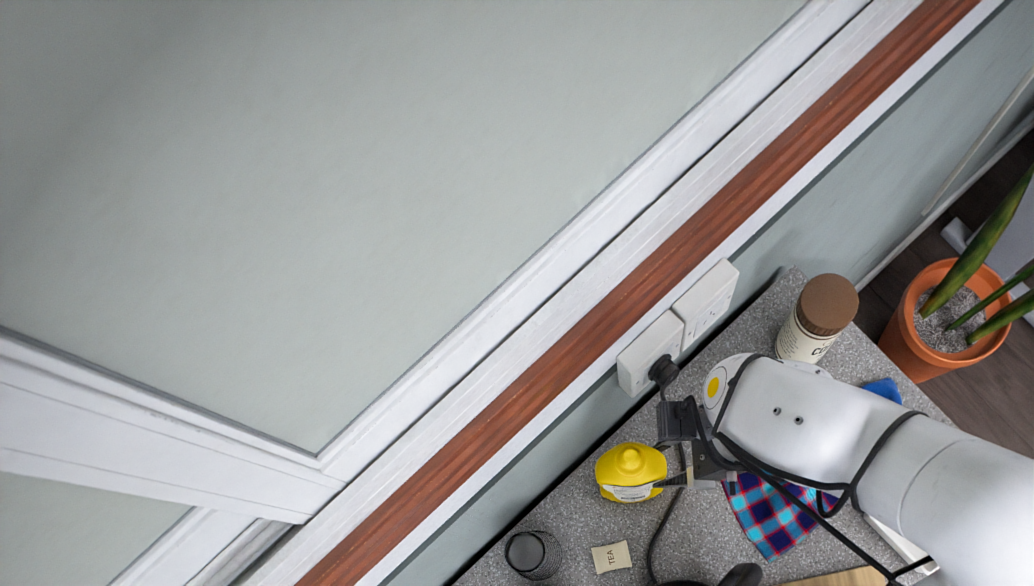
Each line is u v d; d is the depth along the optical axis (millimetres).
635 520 840
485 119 293
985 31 708
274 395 335
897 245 1689
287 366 325
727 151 460
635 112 377
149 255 226
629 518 840
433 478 498
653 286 514
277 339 305
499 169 327
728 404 454
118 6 167
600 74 328
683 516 840
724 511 841
